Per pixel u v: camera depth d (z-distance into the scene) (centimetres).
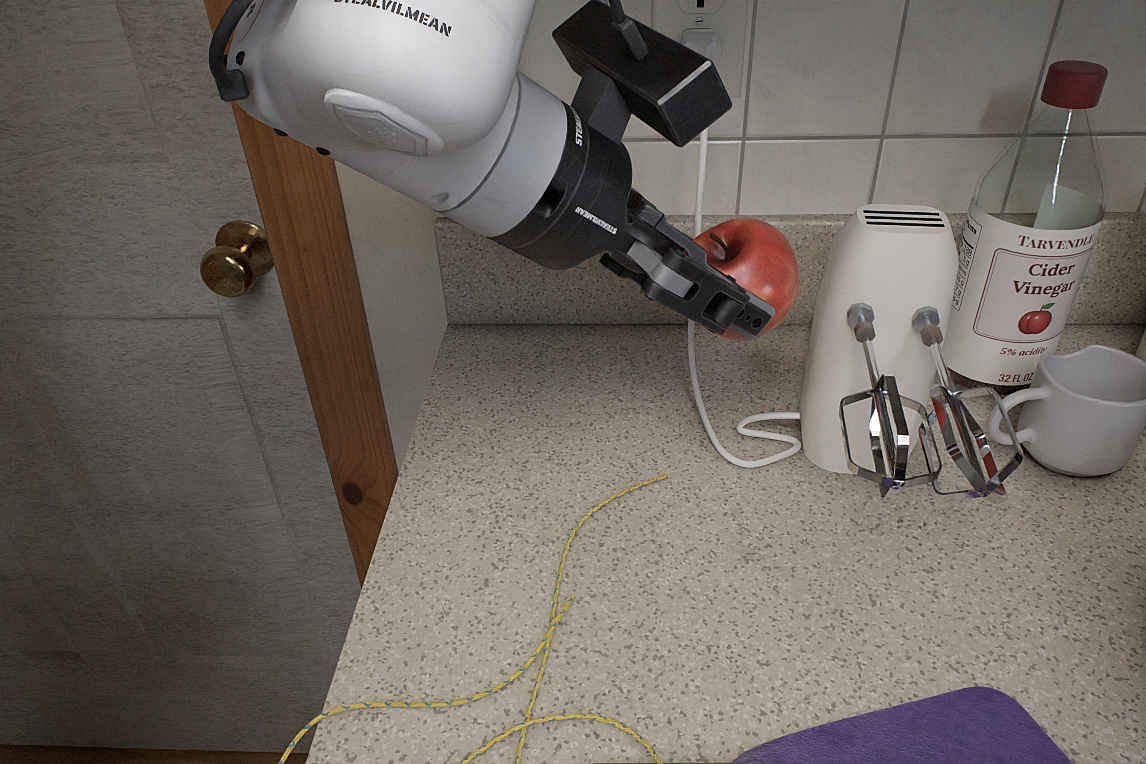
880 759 41.9
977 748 42.3
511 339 75.0
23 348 95.0
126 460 104.2
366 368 81.3
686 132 36.8
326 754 43.6
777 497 57.8
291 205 71.7
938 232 49.2
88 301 90.4
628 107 40.4
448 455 62.5
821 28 62.2
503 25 27.4
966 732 43.2
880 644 48.0
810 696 45.5
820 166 68.3
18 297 90.5
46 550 114.3
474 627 49.8
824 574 52.2
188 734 139.3
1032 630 48.4
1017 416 64.1
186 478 105.5
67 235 85.8
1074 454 56.3
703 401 66.8
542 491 59.0
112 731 139.9
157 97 77.0
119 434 101.7
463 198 37.8
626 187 40.9
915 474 59.3
